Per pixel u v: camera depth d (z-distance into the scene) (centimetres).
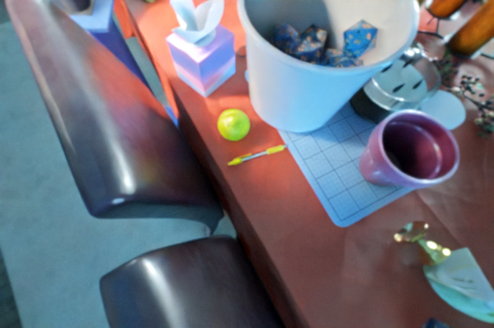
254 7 43.9
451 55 58.9
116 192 27.5
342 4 47.5
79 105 31.3
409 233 47.0
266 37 53.6
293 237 47.6
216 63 52.6
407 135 48.4
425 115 43.7
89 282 110.1
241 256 59.3
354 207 50.0
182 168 47.5
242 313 36.2
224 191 65.7
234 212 66.4
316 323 42.4
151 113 49.5
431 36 68.5
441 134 43.7
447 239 48.5
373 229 48.7
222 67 55.6
